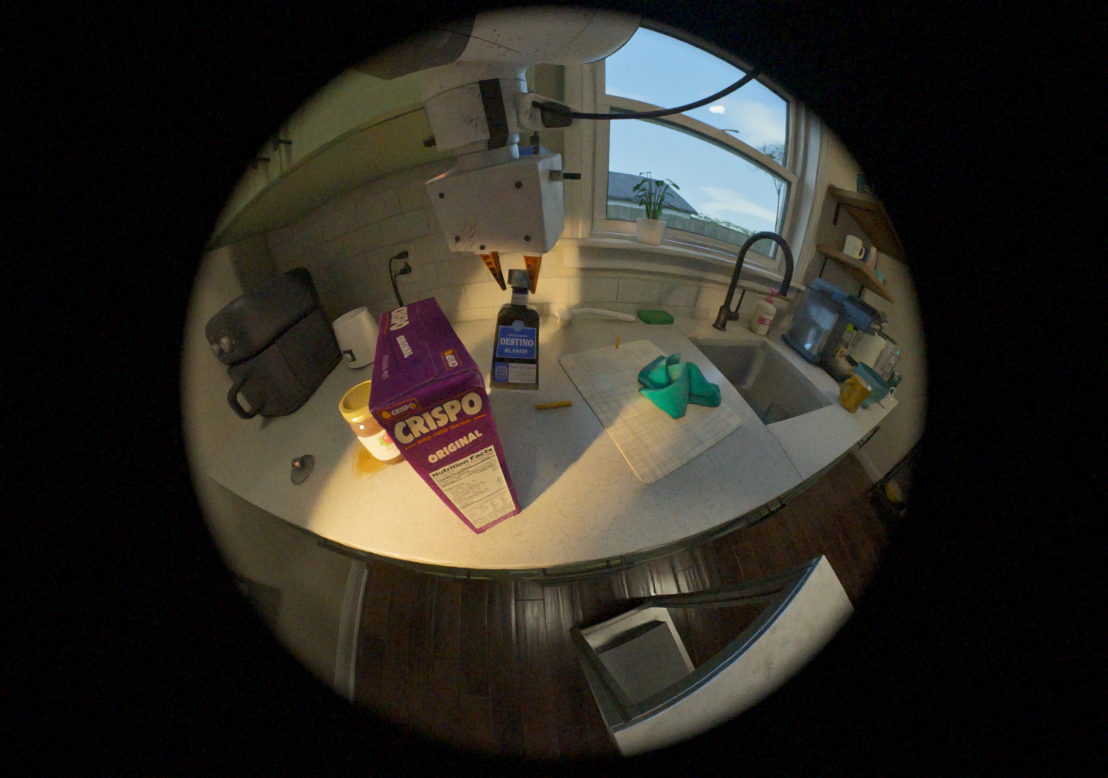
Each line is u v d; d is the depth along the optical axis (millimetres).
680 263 593
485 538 220
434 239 499
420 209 439
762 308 603
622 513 244
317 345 416
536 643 579
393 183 374
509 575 533
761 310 609
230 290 228
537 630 624
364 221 416
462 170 142
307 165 135
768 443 299
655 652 398
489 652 532
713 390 370
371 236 450
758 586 224
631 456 305
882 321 260
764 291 647
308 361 384
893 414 602
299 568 365
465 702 331
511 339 314
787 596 135
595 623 643
